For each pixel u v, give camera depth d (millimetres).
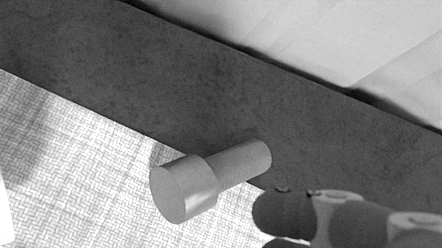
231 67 302
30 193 234
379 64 329
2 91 243
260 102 303
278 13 308
